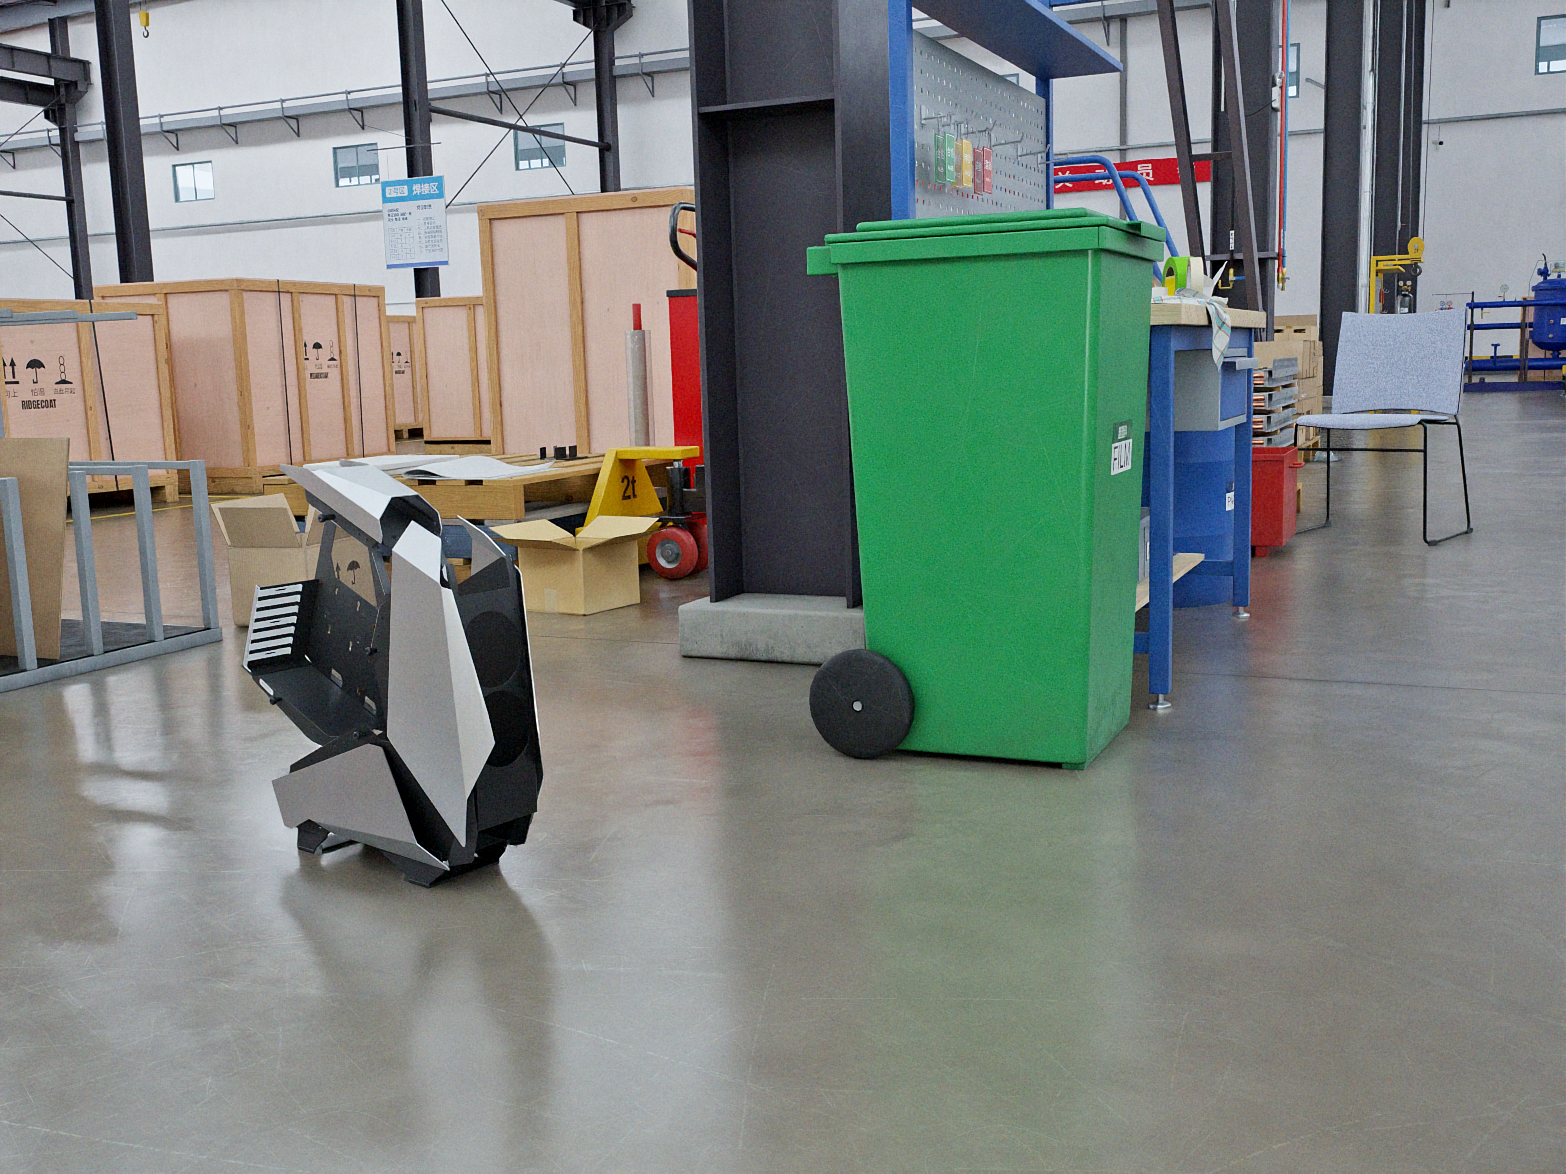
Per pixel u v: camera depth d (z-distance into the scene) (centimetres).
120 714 329.3
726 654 368.2
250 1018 171.7
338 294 1002.2
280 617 235.1
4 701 346.4
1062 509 254.2
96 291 948.4
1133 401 275.7
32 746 302.8
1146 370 284.2
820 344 370.4
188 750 295.8
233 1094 153.7
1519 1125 140.1
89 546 377.9
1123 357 265.5
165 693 349.8
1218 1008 166.7
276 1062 160.5
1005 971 178.4
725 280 373.2
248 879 219.0
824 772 266.4
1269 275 1008.4
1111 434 261.4
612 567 449.4
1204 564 407.9
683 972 180.9
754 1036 163.3
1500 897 197.2
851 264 261.5
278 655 238.4
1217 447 421.3
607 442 696.7
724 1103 148.7
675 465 508.8
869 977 177.9
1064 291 247.3
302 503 504.7
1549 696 306.4
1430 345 567.4
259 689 351.1
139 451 868.8
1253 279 951.4
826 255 265.7
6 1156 142.7
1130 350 270.3
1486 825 226.5
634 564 457.8
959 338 256.0
